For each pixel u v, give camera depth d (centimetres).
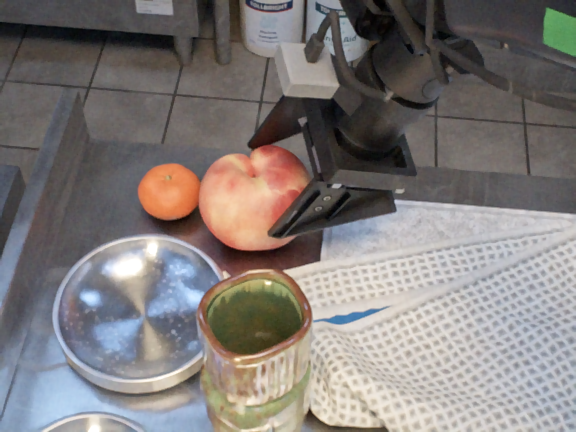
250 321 59.2
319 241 76.9
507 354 68.8
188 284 73.2
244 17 208.9
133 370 68.2
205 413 67.0
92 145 83.3
